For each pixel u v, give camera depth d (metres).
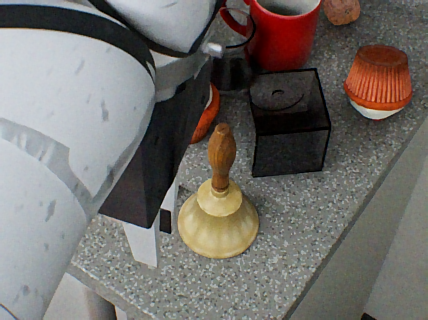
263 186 0.896
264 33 0.935
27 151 0.292
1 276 0.275
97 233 0.859
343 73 0.987
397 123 0.948
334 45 1.011
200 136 0.918
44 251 0.291
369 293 1.590
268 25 0.921
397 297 1.578
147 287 0.827
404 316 1.612
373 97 0.902
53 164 0.297
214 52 0.434
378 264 1.437
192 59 0.426
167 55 0.403
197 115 0.540
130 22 0.386
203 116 0.884
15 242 0.281
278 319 0.811
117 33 0.330
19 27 0.314
